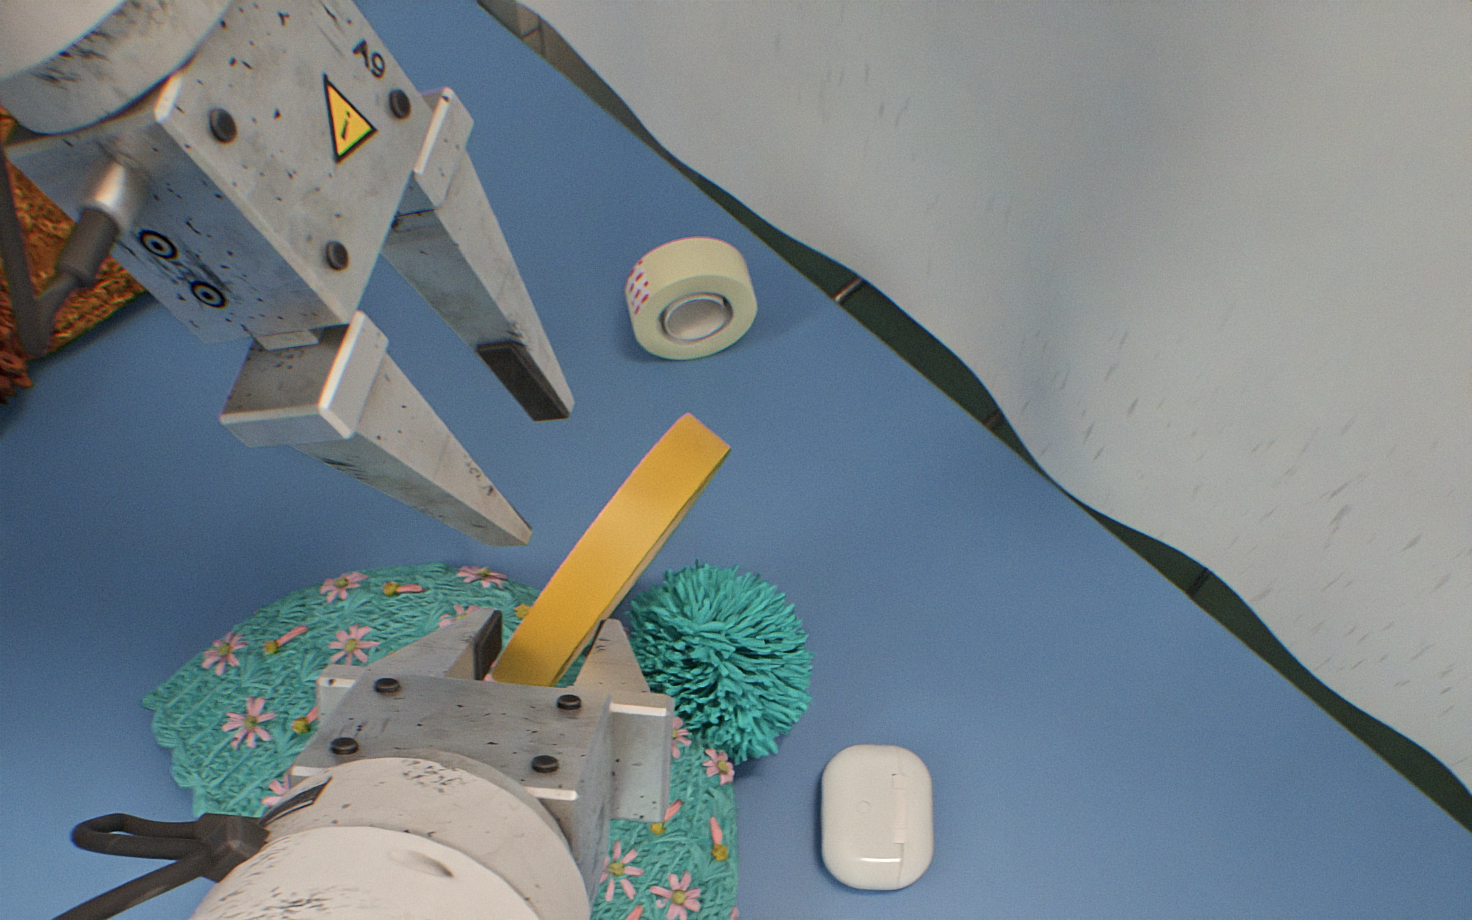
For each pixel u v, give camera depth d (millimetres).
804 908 547
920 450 612
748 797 558
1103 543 607
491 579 528
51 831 529
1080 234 511
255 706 515
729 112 600
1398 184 405
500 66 653
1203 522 584
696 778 511
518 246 625
